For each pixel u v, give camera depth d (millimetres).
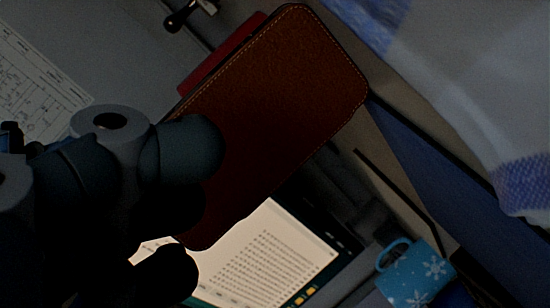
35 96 626
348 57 245
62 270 122
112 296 151
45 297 118
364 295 1364
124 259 153
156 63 697
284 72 238
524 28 68
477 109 102
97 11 605
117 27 633
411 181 379
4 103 606
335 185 1029
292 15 228
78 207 104
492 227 245
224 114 238
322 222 857
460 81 99
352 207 1107
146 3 609
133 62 677
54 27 586
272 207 766
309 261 909
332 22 219
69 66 630
